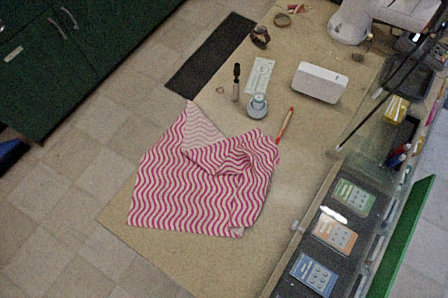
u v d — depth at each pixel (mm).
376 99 899
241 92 919
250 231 745
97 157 1831
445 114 1906
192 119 876
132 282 1531
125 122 1931
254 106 845
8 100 1471
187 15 2323
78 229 1650
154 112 1957
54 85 1665
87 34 1673
